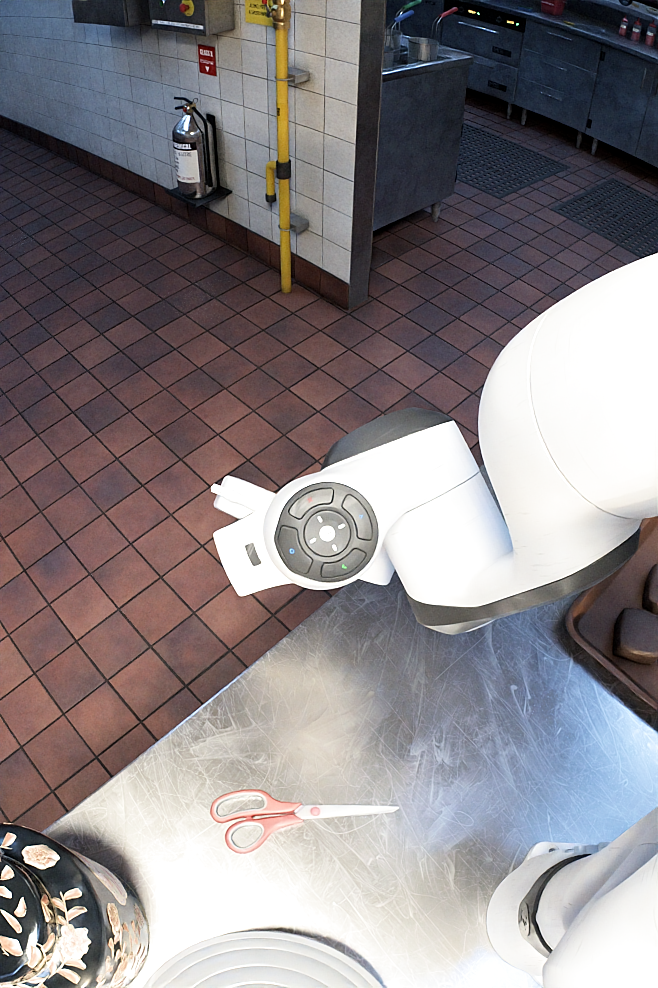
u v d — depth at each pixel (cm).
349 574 45.6
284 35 186.1
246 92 229.6
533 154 384.2
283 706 79.1
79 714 165.6
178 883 65.0
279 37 186.4
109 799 70.7
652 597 84.7
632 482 24.3
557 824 69.4
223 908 63.4
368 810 70.6
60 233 314.0
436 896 64.7
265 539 49.1
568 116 384.3
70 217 324.6
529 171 365.6
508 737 76.6
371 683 81.1
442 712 78.8
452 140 279.2
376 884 65.7
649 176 383.8
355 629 85.7
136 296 276.0
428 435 49.5
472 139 392.8
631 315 21.6
